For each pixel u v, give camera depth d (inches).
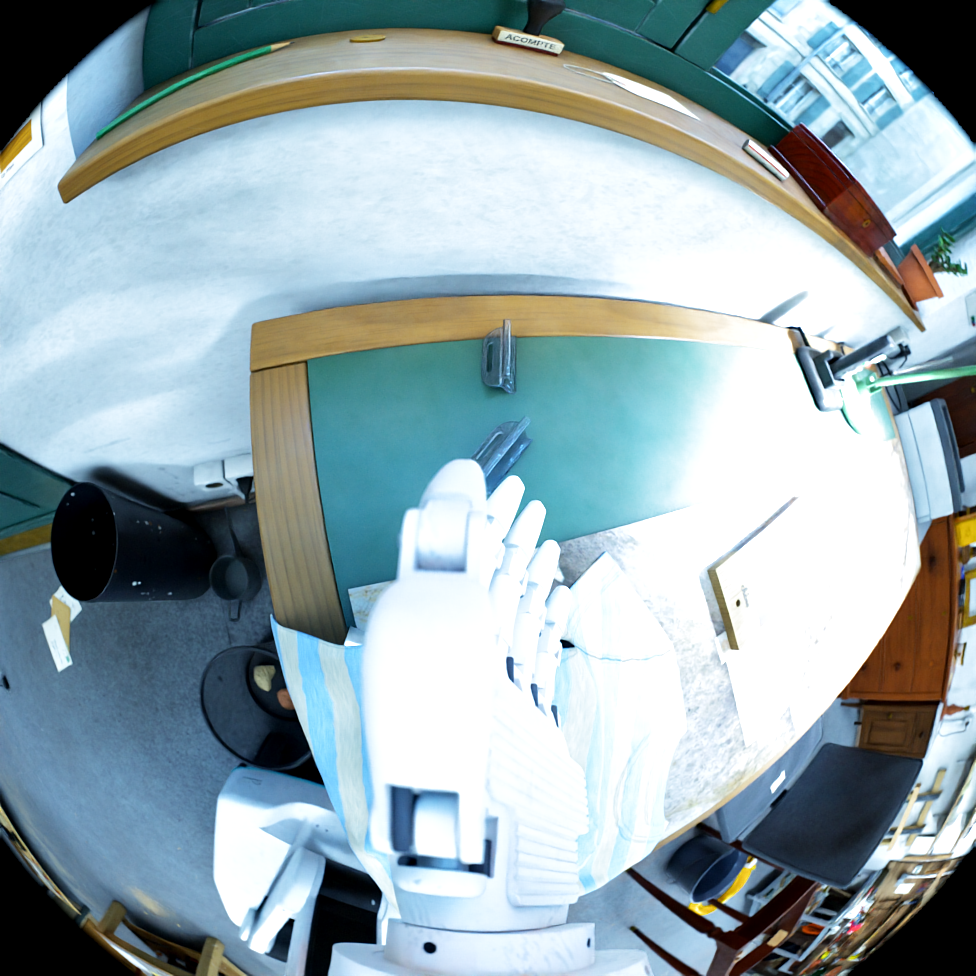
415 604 2.25
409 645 2.07
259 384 10.79
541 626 6.72
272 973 16.26
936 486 23.85
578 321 14.35
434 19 5.30
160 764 26.53
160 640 30.70
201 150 5.06
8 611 20.87
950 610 28.85
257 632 34.41
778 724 13.37
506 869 2.42
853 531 17.65
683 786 11.57
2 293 3.09
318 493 10.75
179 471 24.33
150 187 5.12
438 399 12.22
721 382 16.03
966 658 28.06
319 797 23.19
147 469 21.77
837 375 17.28
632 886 36.88
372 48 4.55
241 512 36.34
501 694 4.11
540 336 13.77
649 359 14.96
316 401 11.21
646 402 14.40
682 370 15.40
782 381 17.88
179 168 5.18
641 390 14.46
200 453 22.86
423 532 2.83
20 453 10.91
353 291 13.56
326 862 17.30
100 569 20.91
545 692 6.02
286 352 11.21
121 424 15.24
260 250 9.76
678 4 3.46
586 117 6.39
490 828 2.78
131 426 15.94
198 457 23.34
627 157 8.99
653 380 14.76
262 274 10.86
